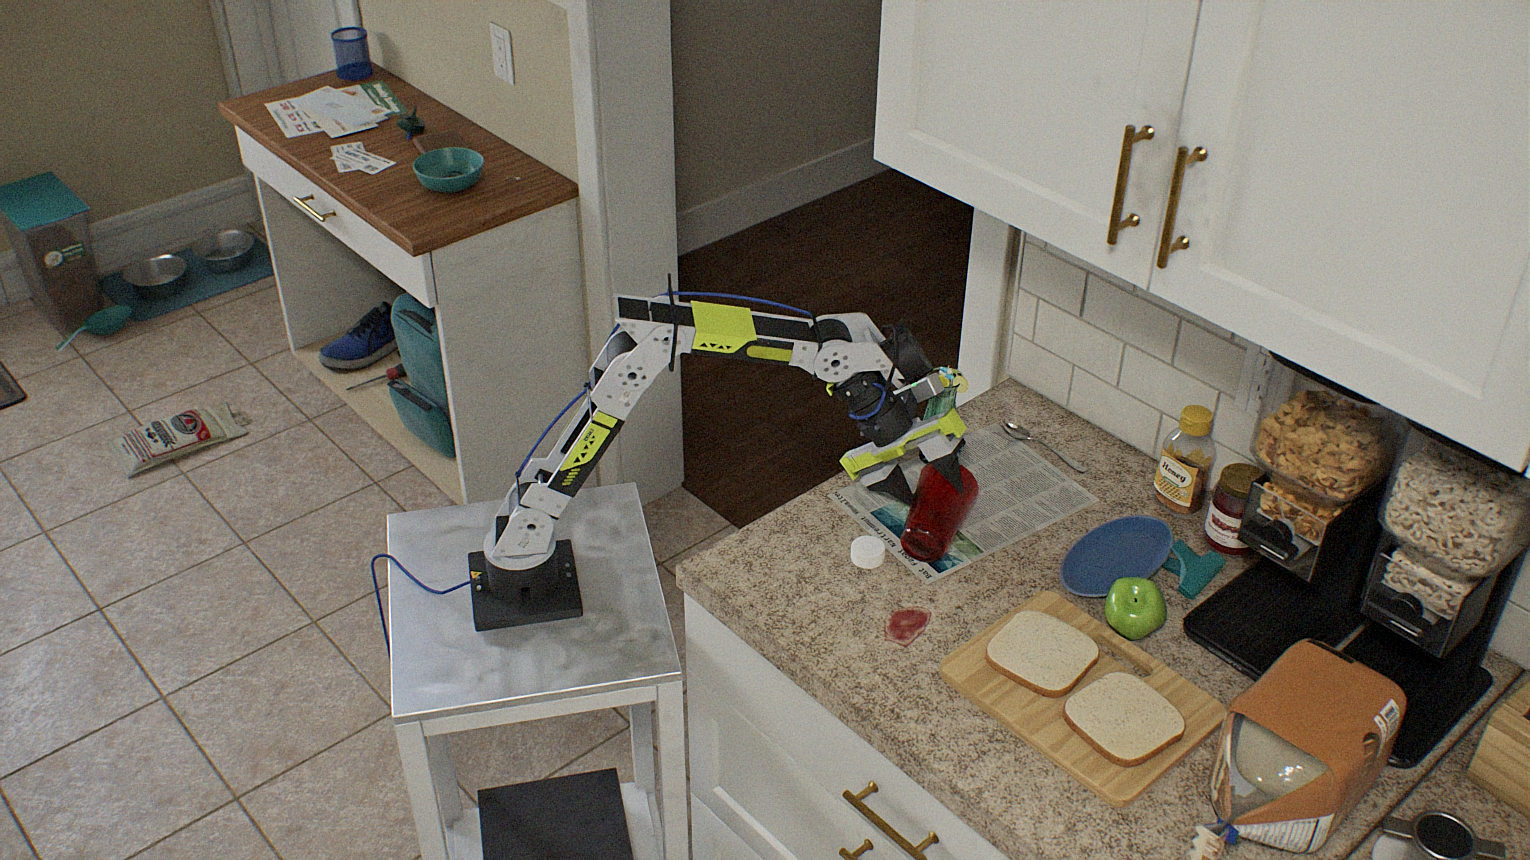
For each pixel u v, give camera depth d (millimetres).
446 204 2840
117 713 2813
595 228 2906
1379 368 1320
